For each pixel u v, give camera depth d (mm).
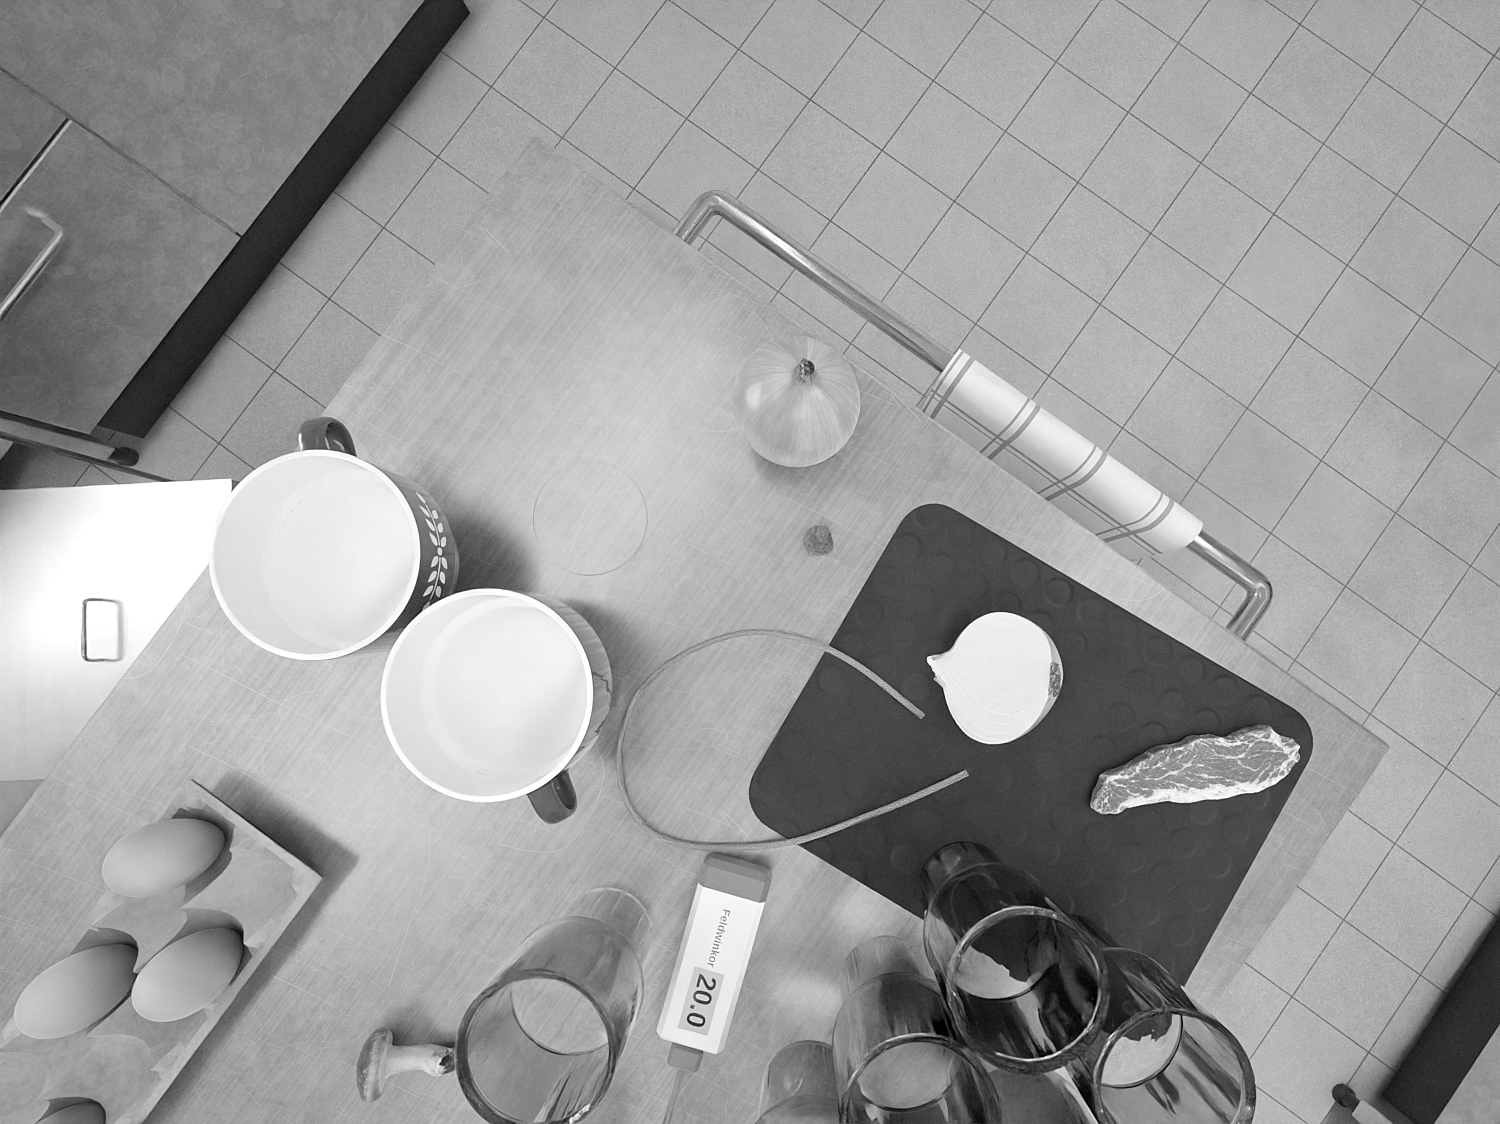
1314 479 1336
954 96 1363
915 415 427
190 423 1331
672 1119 409
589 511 424
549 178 432
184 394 1333
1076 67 1367
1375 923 1303
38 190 941
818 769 414
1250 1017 1295
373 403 426
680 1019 394
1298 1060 1293
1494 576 1331
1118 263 1352
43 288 1013
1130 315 1348
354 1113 409
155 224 1085
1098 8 1372
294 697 418
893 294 1347
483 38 1364
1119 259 1352
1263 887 416
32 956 412
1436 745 1317
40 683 838
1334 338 1348
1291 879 417
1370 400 1343
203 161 1088
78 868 414
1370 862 1308
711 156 1356
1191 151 1361
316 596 394
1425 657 1324
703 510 424
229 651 419
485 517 423
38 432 1148
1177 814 414
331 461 355
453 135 1356
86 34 888
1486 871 1308
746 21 1368
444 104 1358
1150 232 1354
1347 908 1304
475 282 429
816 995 413
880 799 414
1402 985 1299
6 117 872
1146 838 414
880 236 1352
